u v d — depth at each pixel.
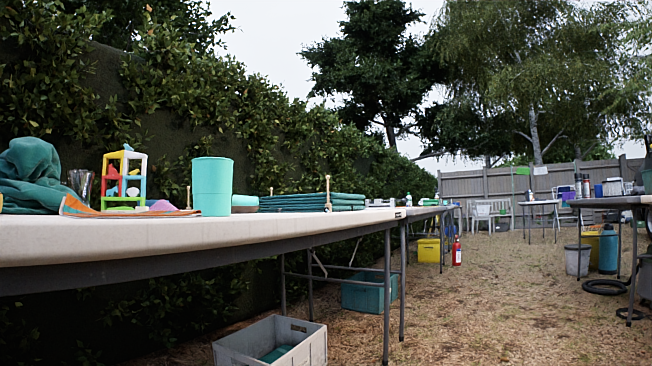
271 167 1.812
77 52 0.788
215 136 1.547
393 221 1.112
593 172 5.627
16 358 0.579
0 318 0.532
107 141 1.009
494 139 9.160
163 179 1.250
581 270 1.849
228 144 1.631
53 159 0.388
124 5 5.589
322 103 2.487
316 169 2.481
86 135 0.847
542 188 6.446
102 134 0.989
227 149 1.622
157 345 1.112
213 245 0.341
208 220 0.335
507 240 4.545
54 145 0.811
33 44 0.698
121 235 0.237
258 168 1.830
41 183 0.336
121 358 0.948
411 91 9.006
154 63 1.215
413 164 5.447
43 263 0.174
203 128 1.474
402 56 11.066
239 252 0.417
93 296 0.897
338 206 0.892
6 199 0.274
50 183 0.363
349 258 2.880
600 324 1.001
